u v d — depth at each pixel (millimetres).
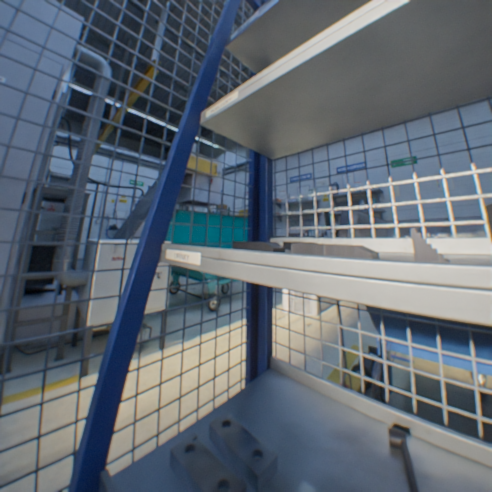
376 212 3616
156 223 382
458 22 240
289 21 529
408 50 284
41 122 1180
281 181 5221
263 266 216
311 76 339
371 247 447
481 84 339
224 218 2680
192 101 487
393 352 1458
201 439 333
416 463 286
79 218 1399
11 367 1100
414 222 1395
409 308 129
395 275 138
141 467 277
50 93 1229
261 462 277
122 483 252
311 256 183
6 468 572
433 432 319
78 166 1400
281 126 497
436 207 3093
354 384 1033
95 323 1192
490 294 106
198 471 260
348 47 284
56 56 1285
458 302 114
